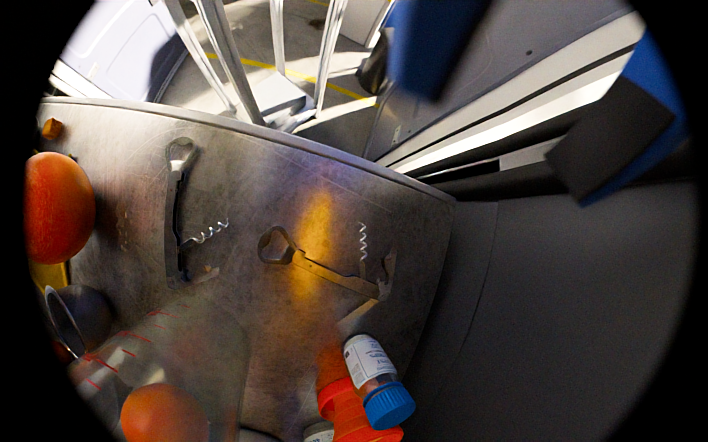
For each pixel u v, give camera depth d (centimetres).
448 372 15.1
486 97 24.2
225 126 10.5
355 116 114.8
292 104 75.7
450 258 22.3
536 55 12.8
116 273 5.9
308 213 13.2
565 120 8.5
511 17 15.9
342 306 14.2
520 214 14.0
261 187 11.9
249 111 45.1
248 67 84.3
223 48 20.0
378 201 15.5
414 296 17.2
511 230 14.7
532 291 10.5
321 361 13.3
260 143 11.7
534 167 11.3
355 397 12.4
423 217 17.5
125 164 6.6
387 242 15.9
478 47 27.3
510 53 17.6
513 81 18.4
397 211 16.3
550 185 10.1
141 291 7.1
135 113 6.5
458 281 19.8
